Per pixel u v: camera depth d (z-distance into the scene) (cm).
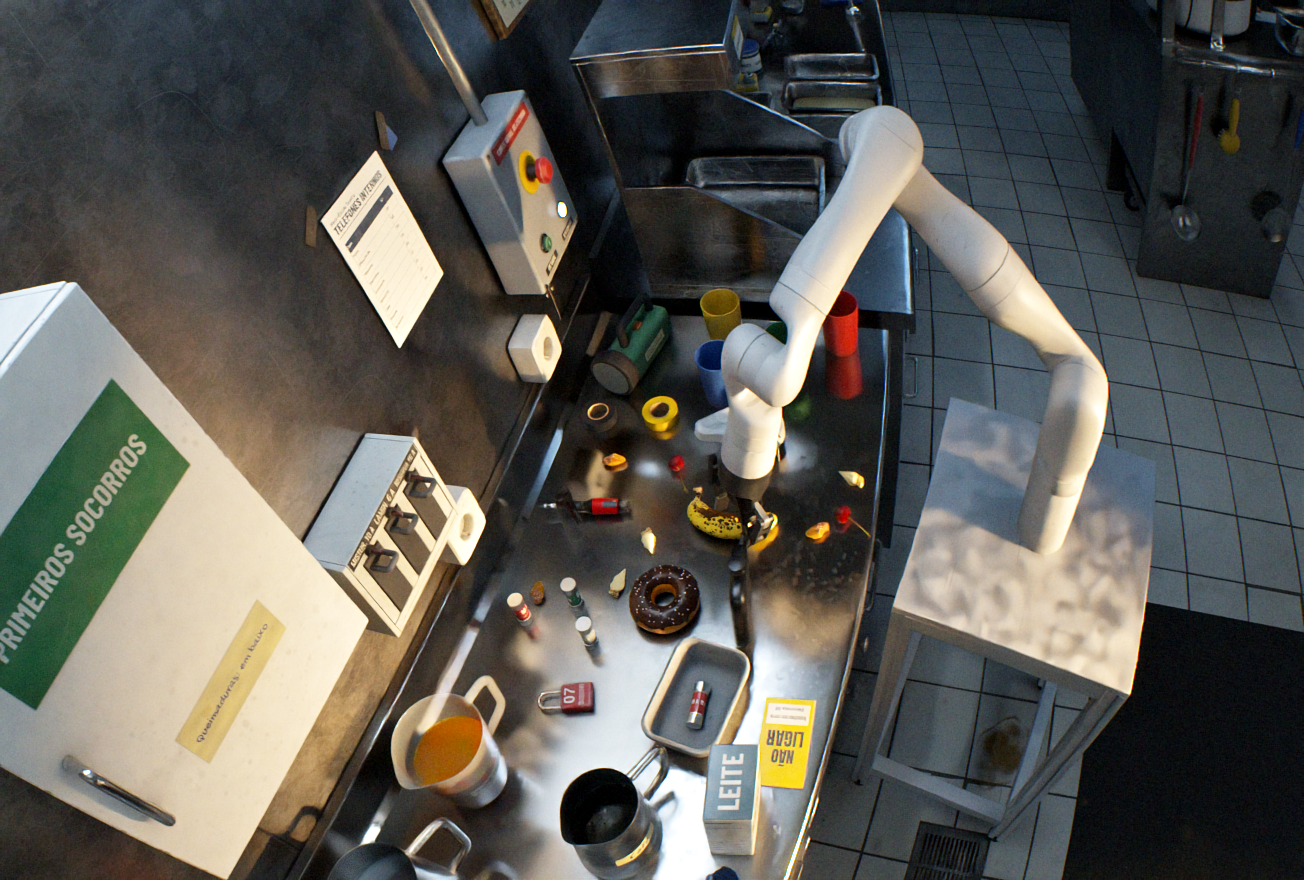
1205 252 127.3
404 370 106.1
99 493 57.3
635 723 100.8
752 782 73.2
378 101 95.7
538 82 126.6
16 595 53.2
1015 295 64.1
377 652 109.7
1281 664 82.4
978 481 95.7
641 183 136.8
